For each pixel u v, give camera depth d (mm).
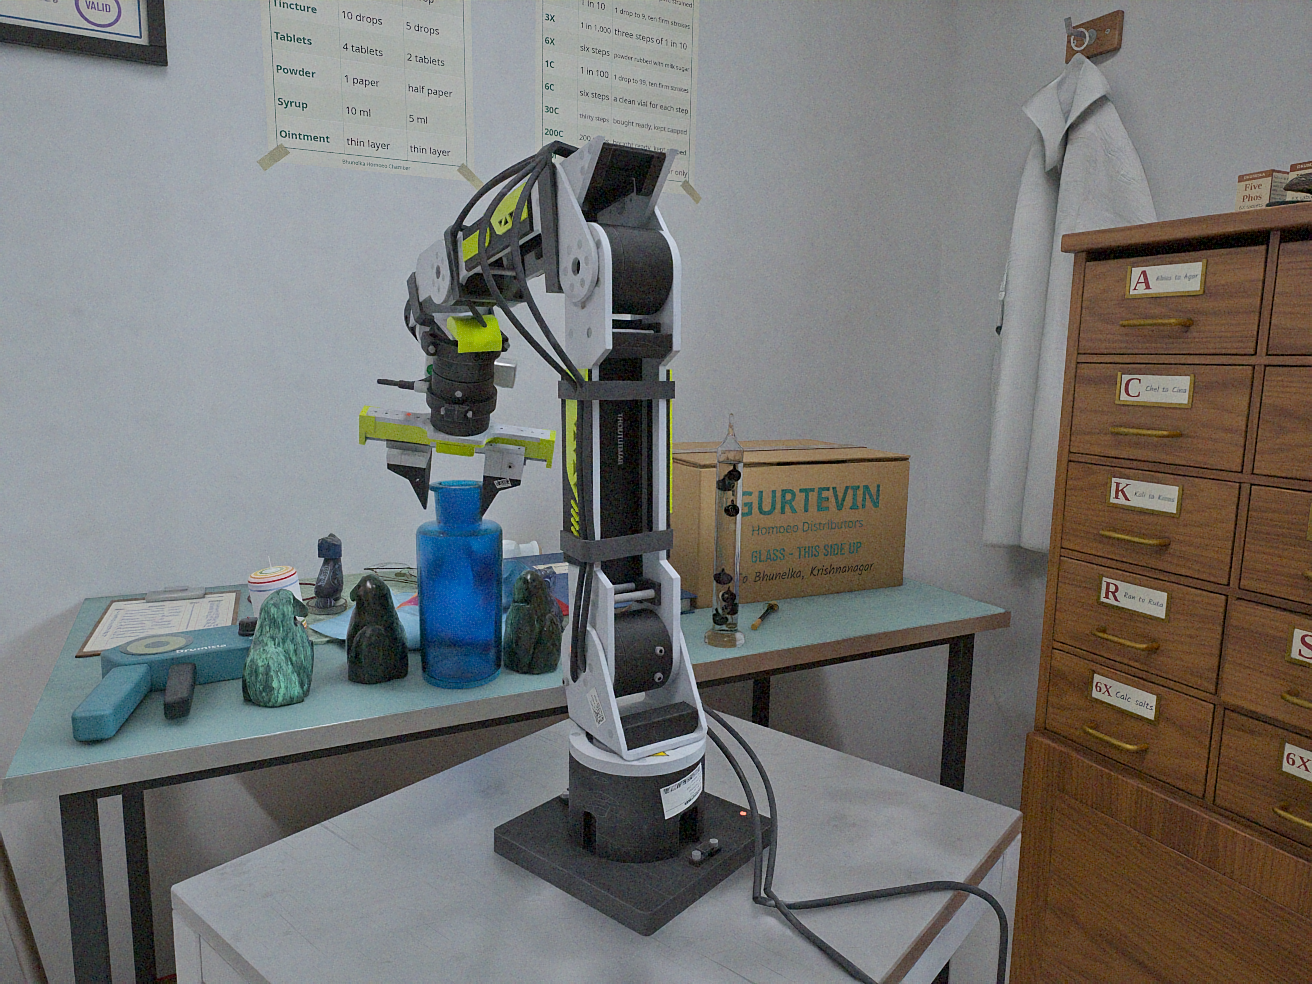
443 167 1354
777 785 706
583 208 650
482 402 817
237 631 967
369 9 1276
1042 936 1244
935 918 543
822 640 1088
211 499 1269
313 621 1112
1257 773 993
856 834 635
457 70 1344
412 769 1465
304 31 1241
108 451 1202
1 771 1196
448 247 735
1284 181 1156
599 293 550
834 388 1764
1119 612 1134
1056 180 1534
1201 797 1052
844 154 1697
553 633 957
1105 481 1142
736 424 1668
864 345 1784
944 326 1850
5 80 1097
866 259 1757
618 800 562
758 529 1235
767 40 1585
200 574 1276
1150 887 1092
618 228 560
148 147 1175
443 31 1327
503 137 1391
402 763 1456
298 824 1390
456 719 874
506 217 640
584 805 576
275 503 1310
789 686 1816
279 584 1029
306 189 1271
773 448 1377
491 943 510
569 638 605
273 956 496
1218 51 1334
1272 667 962
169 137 1185
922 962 538
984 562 1787
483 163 1382
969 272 1783
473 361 788
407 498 1399
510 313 529
